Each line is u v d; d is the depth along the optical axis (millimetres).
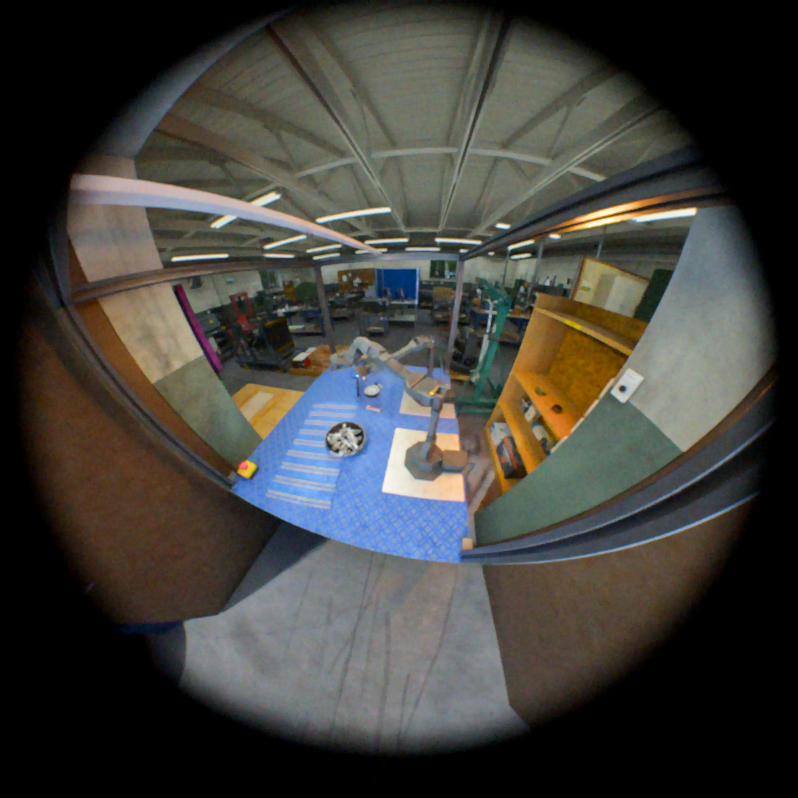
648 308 432
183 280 2935
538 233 227
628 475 212
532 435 1086
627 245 1627
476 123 691
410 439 838
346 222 5049
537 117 861
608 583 157
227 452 627
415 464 691
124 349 245
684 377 131
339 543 909
